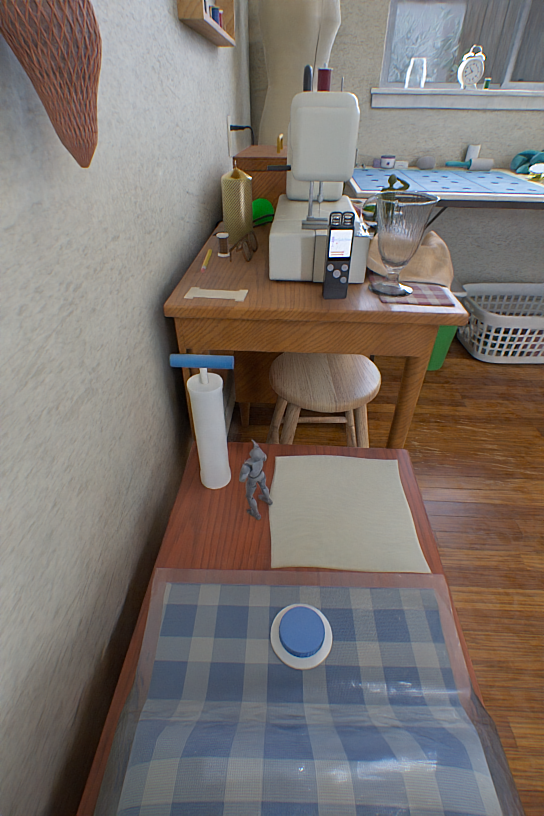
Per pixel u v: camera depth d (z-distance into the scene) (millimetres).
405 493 655
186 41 810
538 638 943
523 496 1287
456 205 1444
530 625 967
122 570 595
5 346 333
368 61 1761
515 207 1437
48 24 276
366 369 1054
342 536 589
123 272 559
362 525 604
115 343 543
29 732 383
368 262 737
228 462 661
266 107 1535
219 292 676
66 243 416
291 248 680
